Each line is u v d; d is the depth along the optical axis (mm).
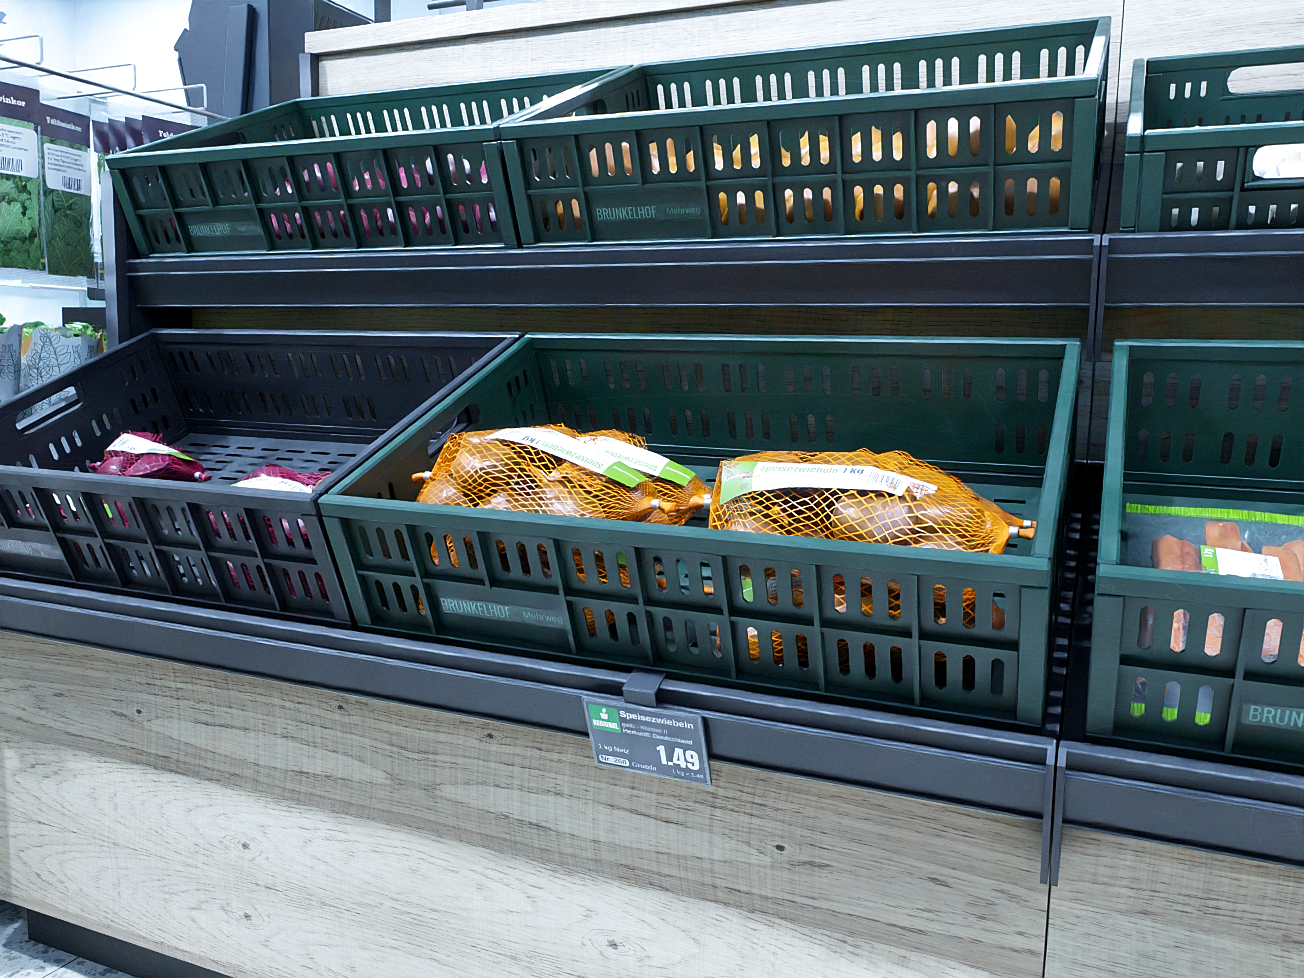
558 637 904
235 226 1376
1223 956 761
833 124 1023
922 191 1021
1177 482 1017
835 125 1014
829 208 1079
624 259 1153
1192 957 770
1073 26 1233
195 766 1167
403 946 1072
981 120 970
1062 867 801
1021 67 1274
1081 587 938
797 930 894
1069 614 907
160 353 1483
